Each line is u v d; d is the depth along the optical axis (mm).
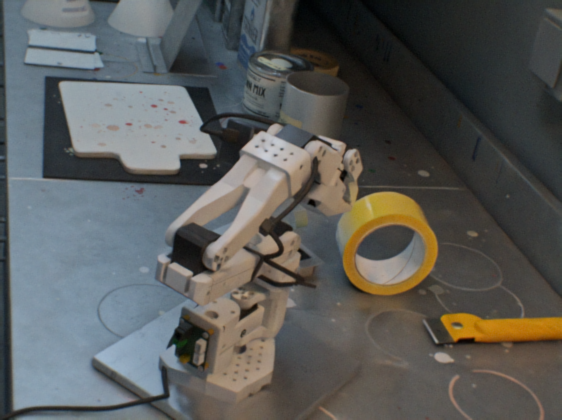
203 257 755
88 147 1239
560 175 1178
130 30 1675
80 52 1550
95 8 1765
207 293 765
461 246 1191
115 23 1690
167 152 1263
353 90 1608
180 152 1269
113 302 974
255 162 810
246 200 787
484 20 1365
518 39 1277
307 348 938
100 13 1746
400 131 1485
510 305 1090
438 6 1505
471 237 1218
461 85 1427
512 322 1013
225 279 776
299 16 1922
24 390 839
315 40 1806
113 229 1097
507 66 1302
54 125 1301
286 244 842
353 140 1426
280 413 848
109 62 1543
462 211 1278
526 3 1259
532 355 1010
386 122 1508
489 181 1283
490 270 1152
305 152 808
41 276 994
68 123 1294
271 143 818
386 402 904
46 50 1534
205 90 1494
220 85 1533
